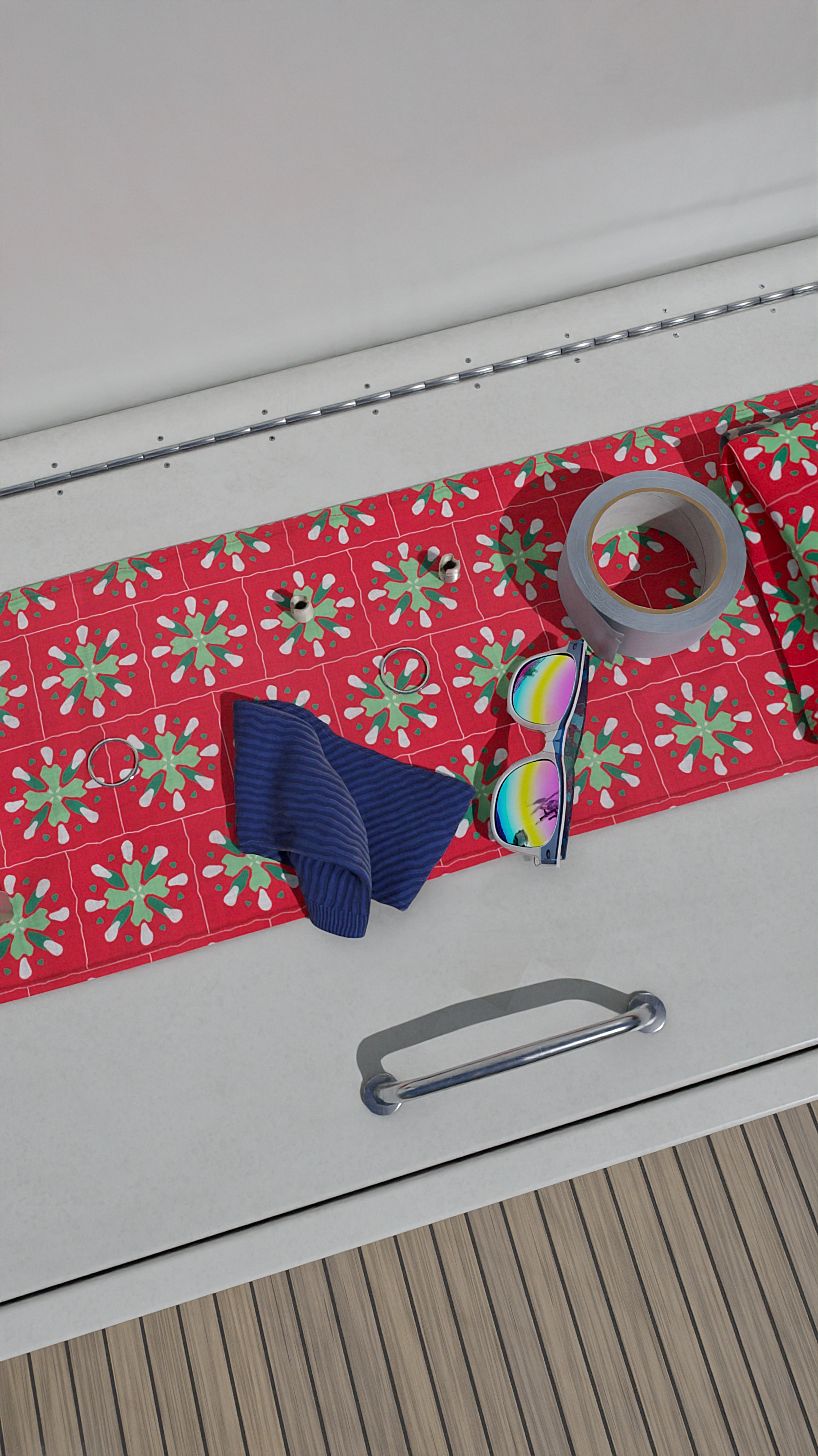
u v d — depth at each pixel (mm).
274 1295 1320
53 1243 526
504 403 672
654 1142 539
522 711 587
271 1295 1320
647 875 580
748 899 576
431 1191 532
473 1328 1307
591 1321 1309
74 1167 537
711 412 665
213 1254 524
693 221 663
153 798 591
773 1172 1359
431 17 471
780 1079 548
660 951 568
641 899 576
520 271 660
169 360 645
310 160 529
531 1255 1332
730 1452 1266
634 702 607
